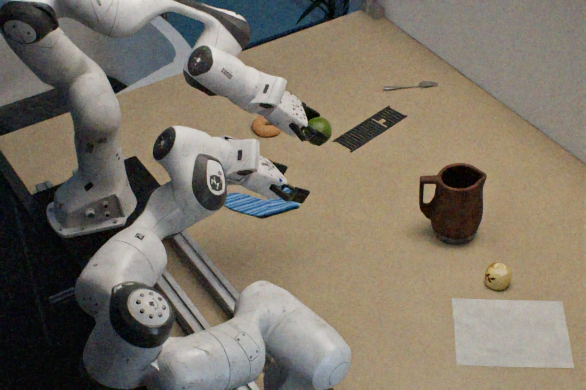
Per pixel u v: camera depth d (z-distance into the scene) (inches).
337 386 90.99
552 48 111.24
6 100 154.51
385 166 113.64
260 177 84.03
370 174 112.66
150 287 67.18
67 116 121.57
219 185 79.10
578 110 111.24
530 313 96.99
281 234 105.75
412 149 115.80
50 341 138.45
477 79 124.55
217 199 78.73
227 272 101.80
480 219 103.11
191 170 78.64
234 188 111.30
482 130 118.18
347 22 136.06
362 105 122.19
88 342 68.15
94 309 68.82
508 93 120.44
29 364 138.41
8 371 137.57
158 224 80.22
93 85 96.08
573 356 93.07
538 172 112.42
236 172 81.83
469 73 125.49
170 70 141.39
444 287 99.76
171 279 98.96
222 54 87.52
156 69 151.11
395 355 93.52
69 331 142.69
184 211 79.04
